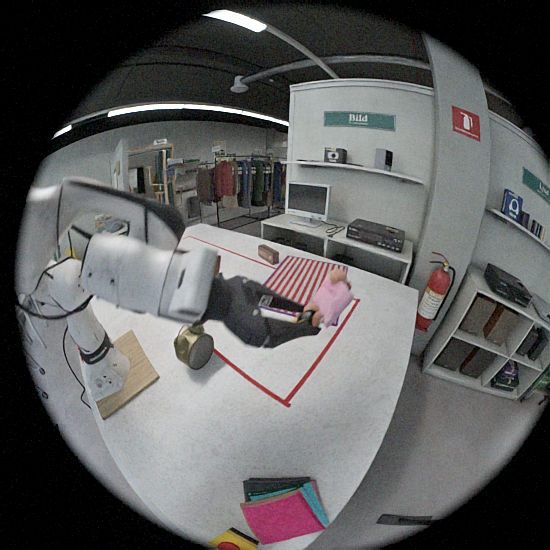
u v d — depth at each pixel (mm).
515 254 785
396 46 738
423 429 848
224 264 1032
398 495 465
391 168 1188
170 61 933
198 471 237
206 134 4338
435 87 532
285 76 2332
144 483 143
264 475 261
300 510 173
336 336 638
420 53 661
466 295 942
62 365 737
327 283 349
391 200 1309
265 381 484
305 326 294
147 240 223
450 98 476
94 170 2085
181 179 4425
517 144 366
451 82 380
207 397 418
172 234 262
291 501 194
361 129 1146
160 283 176
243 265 1029
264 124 5928
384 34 560
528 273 719
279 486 231
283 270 992
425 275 1151
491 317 921
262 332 224
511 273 857
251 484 231
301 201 1403
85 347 264
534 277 671
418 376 1246
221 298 230
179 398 396
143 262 170
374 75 1808
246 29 695
